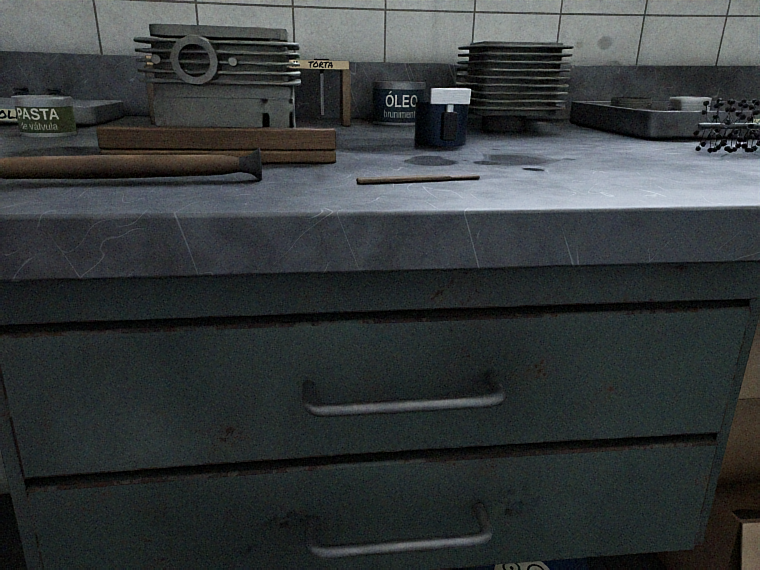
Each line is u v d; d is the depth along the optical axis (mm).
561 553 525
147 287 395
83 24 915
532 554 521
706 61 1058
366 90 978
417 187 428
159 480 447
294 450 453
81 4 906
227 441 443
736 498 1162
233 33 503
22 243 334
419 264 369
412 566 508
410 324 429
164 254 346
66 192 387
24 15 902
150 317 402
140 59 496
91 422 423
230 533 472
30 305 389
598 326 450
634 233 381
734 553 848
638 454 498
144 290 395
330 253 359
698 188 438
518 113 805
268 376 429
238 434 442
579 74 1015
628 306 458
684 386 480
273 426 444
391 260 366
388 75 975
